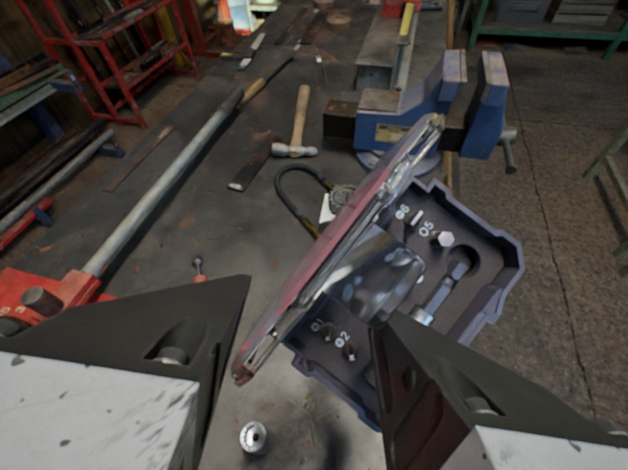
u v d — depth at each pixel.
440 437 0.057
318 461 0.352
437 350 0.080
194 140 0.666
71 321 0.056
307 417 0.380
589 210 1.700
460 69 0.518
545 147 2.058
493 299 0.136
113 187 0.662
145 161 0.720
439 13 1.251
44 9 2.034
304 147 0.692
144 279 0.516
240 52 1.055
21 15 1.921
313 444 0.363
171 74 3.012
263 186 0.648
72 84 1.774
